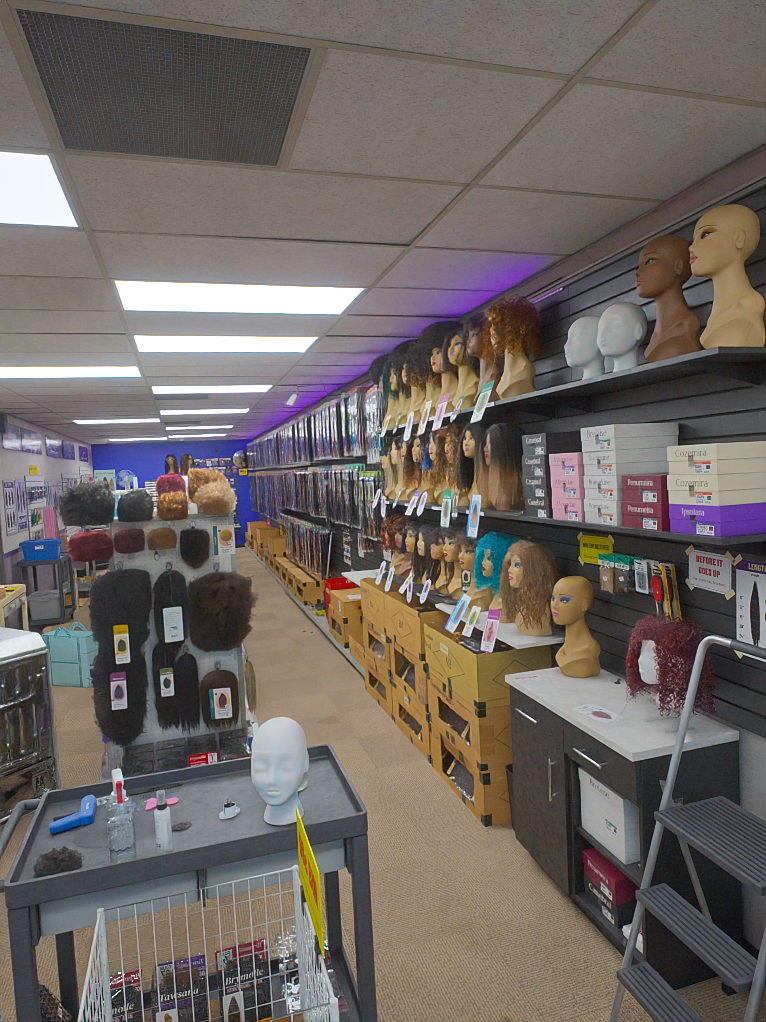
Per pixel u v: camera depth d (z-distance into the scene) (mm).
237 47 1421
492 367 3561
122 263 2799
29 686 3706
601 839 2480
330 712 5036
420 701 4181
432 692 3961
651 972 2044
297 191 2168
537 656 3410
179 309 3601
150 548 3257
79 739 4750
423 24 1378
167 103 1621
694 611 2456
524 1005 2235
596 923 2586
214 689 3410
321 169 2017
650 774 2192
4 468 7993
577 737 2502
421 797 3674
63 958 2026
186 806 1977
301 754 1838
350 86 1588
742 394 2183
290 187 2135
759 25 1434
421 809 3545
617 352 2457
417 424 4392
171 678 3363
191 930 2687
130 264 2817
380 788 3801
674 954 2253
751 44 1499
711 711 2266
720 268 1989
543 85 1625
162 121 1701
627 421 2753
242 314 3782
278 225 2461
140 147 1829
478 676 3317
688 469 2043
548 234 2702
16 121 1668
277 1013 2074
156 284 3119
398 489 5052
